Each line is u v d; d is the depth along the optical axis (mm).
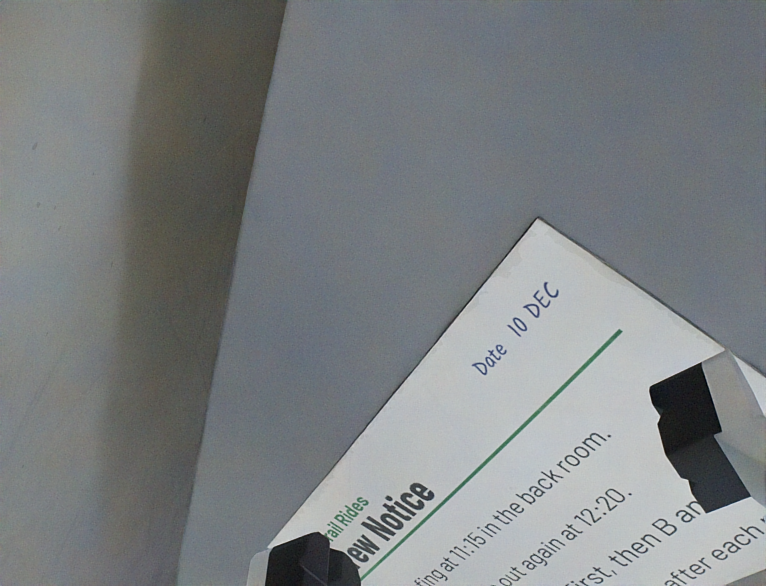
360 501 359
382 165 267
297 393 337
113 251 390
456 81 243
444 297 287
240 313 324
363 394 325
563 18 222
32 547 443
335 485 358
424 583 375
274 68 262
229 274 577
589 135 238
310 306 310
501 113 244
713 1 206
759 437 128
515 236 265
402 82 249
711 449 136
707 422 136
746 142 223
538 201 255
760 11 203
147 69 344
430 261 281
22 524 418
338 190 278
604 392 283
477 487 329
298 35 252
